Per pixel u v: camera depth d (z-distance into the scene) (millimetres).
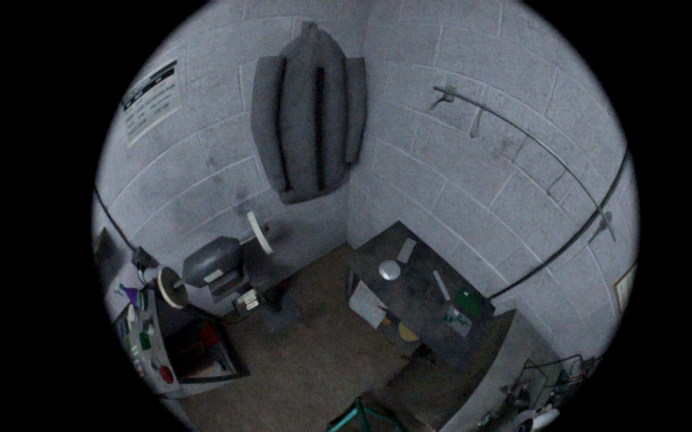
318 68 396
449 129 501
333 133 691
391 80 541
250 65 309
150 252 326
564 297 299
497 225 520
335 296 1374
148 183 237
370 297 1197
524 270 469
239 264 646
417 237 886
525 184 373
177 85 142
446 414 272
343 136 745
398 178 821
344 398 791
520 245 463
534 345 370
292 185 749
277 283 1359
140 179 191
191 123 293
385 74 539
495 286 617
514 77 218
